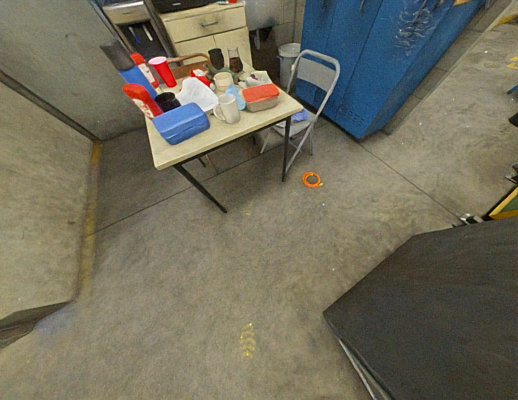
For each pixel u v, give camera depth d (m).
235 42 1.358
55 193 1.135
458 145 1.459
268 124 0.704
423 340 0.395
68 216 1.138
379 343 0.464
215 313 0.876
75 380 0.765
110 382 0.755
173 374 0.758
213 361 0.775
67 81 1.297
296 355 0.771
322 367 0.745
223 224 1.155
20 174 1.000
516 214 0.892
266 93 0.632
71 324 0.883
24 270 0.815
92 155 1.645
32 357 0.818
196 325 0.852
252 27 1.450
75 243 1.093
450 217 1.099
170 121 0.538
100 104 1.513
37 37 1.078
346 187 1.273
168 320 0.870
